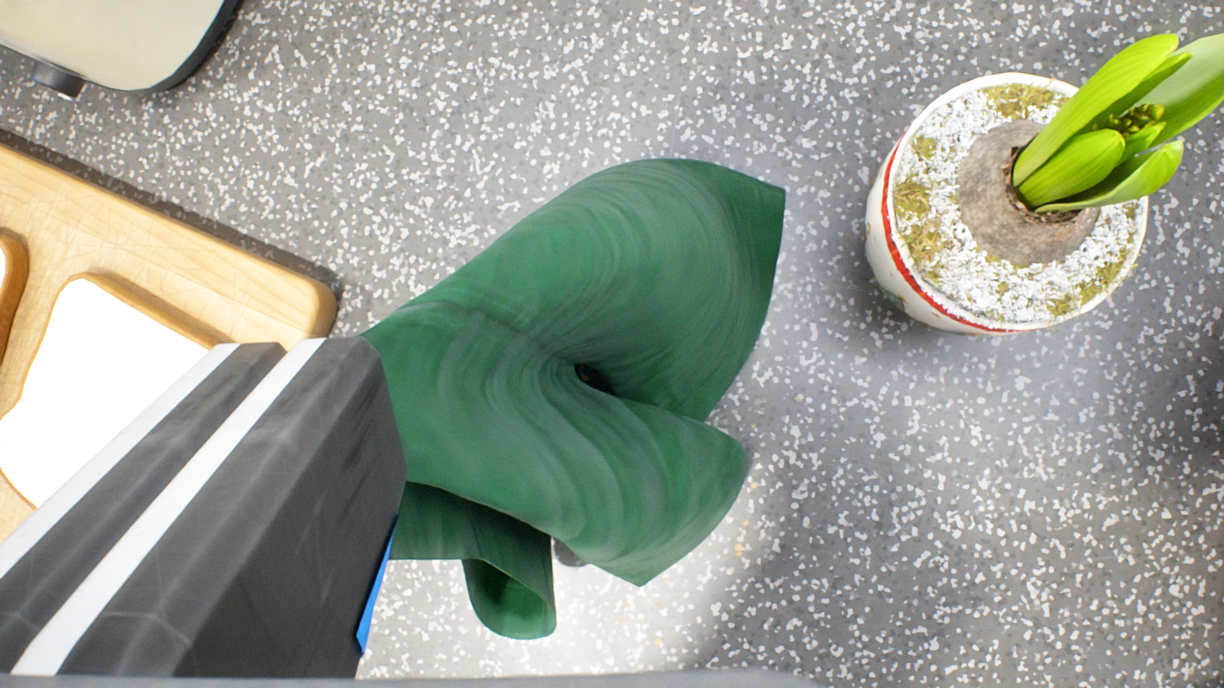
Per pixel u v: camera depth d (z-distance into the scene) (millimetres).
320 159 401
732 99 374
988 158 245
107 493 64
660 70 379
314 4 403
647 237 225
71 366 379
